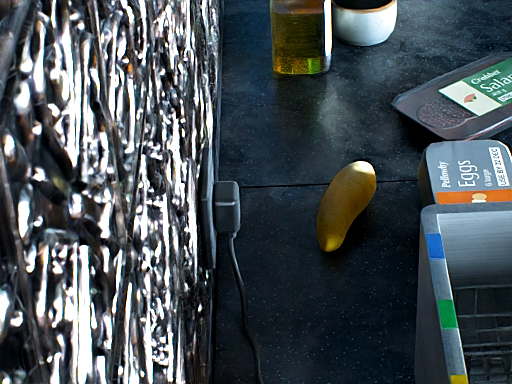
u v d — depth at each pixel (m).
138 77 0.734
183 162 1.042
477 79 1.613
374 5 1.785
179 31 1.037
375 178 1.444
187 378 0.990
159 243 0.814
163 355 0.794
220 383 1.235
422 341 1.116
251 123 1.599
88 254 0.519
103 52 0.603
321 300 1.325
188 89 1.125
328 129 1.579
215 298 1.338
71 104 0.497
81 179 0.521
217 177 1.491
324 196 1.409
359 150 1.539
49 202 0.457
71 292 0.481
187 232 1.043
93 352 0.518
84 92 0.532
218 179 1.507
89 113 0.544
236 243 1.408
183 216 1.018
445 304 0.999
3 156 0.370
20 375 0.386
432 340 1.035
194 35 1.214
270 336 1.285
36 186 0.430
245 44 1.759
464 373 0.938
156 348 0.788
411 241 1.395
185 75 1.103
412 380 1.223
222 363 1.257
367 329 1.285
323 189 1.480
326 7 1.631
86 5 0.566
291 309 1.316
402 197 1.460
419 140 1.550
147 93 0.783
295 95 1.646
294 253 1.389
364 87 1.653
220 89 1.649
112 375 0.579
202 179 1.193
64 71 0.488
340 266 1.367
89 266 0.520
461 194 1.340
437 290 1.014
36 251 0.429
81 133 0.527
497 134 1.552
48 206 0.455
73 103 0.498
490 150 1.402
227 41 1.768
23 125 0.411
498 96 1.579
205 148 1.233
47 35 0.457
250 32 1.785
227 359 1.261
